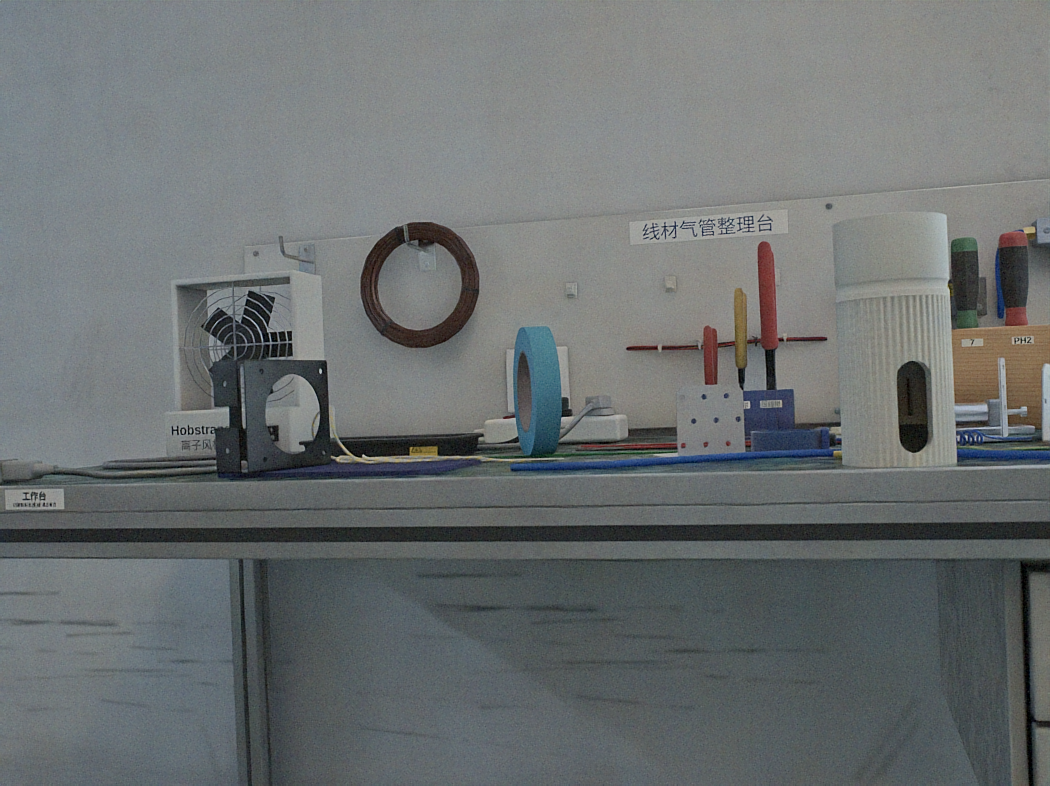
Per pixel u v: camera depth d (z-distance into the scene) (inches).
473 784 57.40
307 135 59.73
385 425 58.10
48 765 64.57
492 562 57.04
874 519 28.71
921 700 51.38
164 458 48.17
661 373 54.12
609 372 54.82
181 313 51.90
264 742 58.53
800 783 52.90
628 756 55.17
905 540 28.51
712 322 53.43
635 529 30.40
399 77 58.26
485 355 56.57
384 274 58.05
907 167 51.39
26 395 64.79
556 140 55.96
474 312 56.72
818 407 52.11
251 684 58.33
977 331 45.97
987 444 37.31
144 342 62.58
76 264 63.79
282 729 60.38
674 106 54.33
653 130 54.62
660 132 54.53
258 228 60.57
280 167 60.18
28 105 64.63
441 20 57.60
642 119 54.76
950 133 50.87
